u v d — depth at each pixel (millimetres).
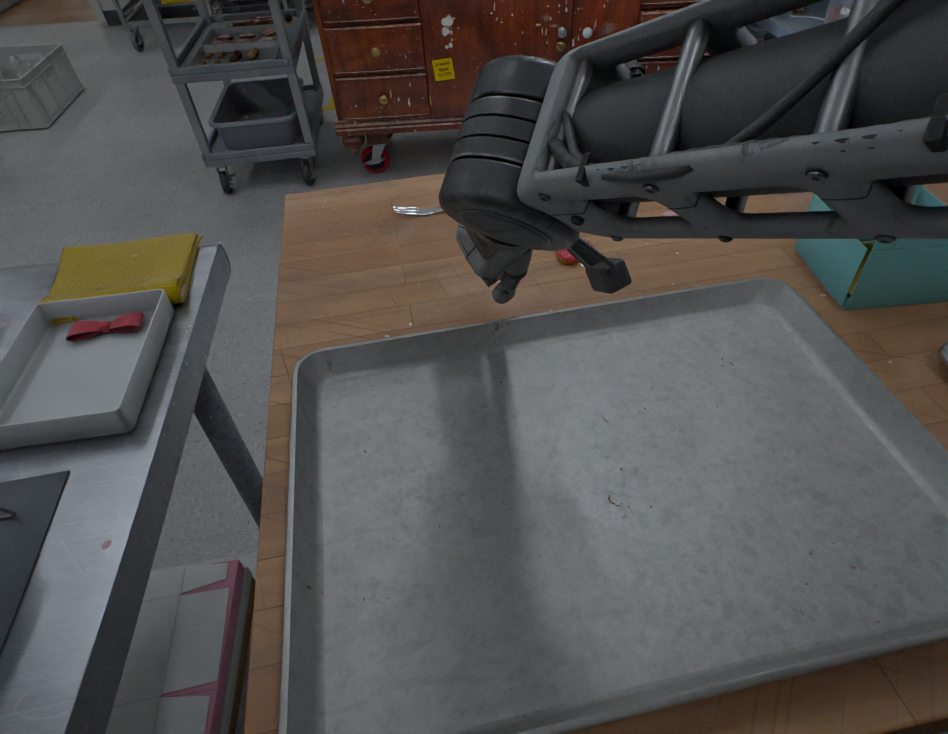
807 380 519
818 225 214
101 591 430
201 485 1584
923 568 396
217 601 982
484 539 423
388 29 2299
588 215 279
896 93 164
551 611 385
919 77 159
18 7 5149
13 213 2653
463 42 2337
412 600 394
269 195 2684
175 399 572
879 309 584
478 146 302
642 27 235
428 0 2233
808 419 488
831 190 180
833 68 173
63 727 369
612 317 571
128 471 504
